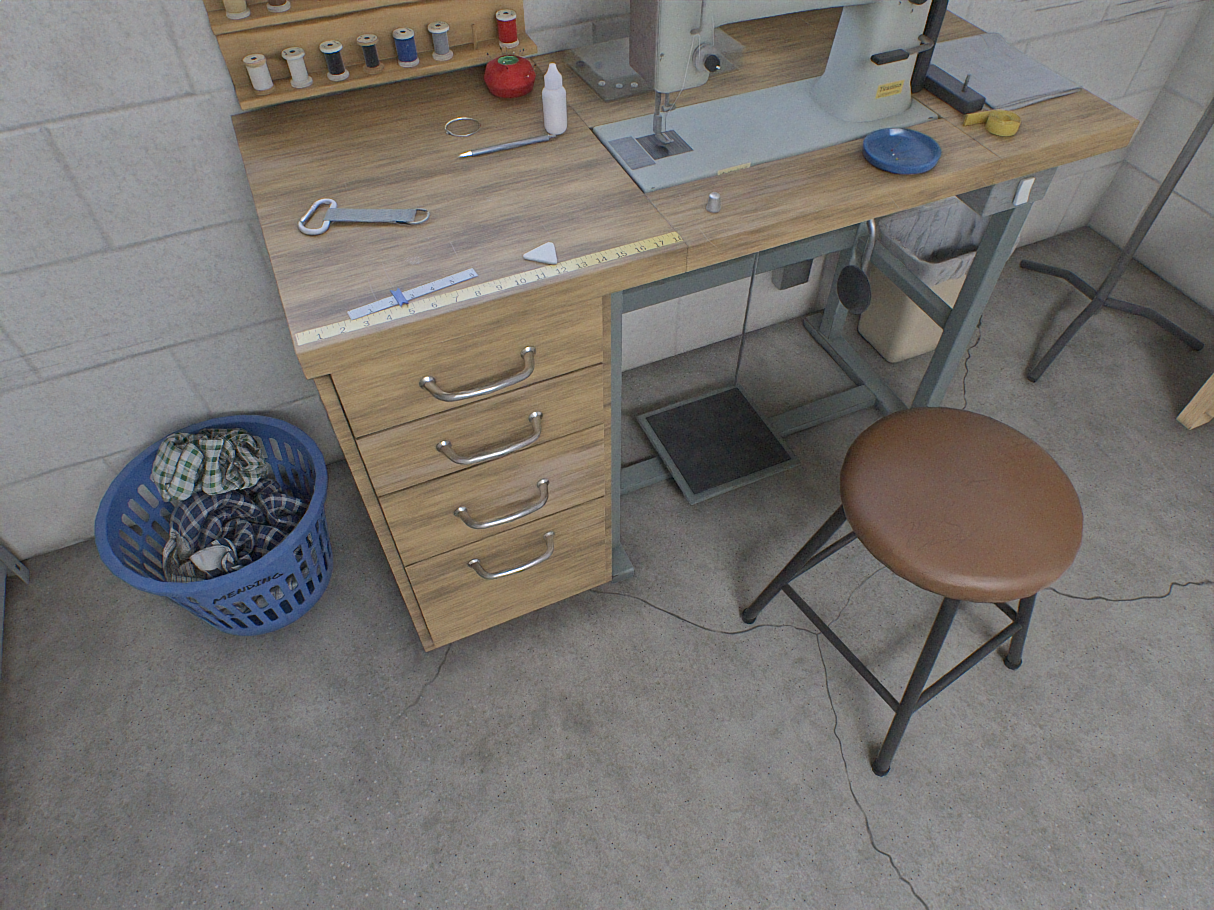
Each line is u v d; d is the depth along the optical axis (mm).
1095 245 2244
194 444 1272
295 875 1223
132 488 1394
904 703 1209
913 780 1311
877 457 1136
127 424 1462
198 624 1495
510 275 916
